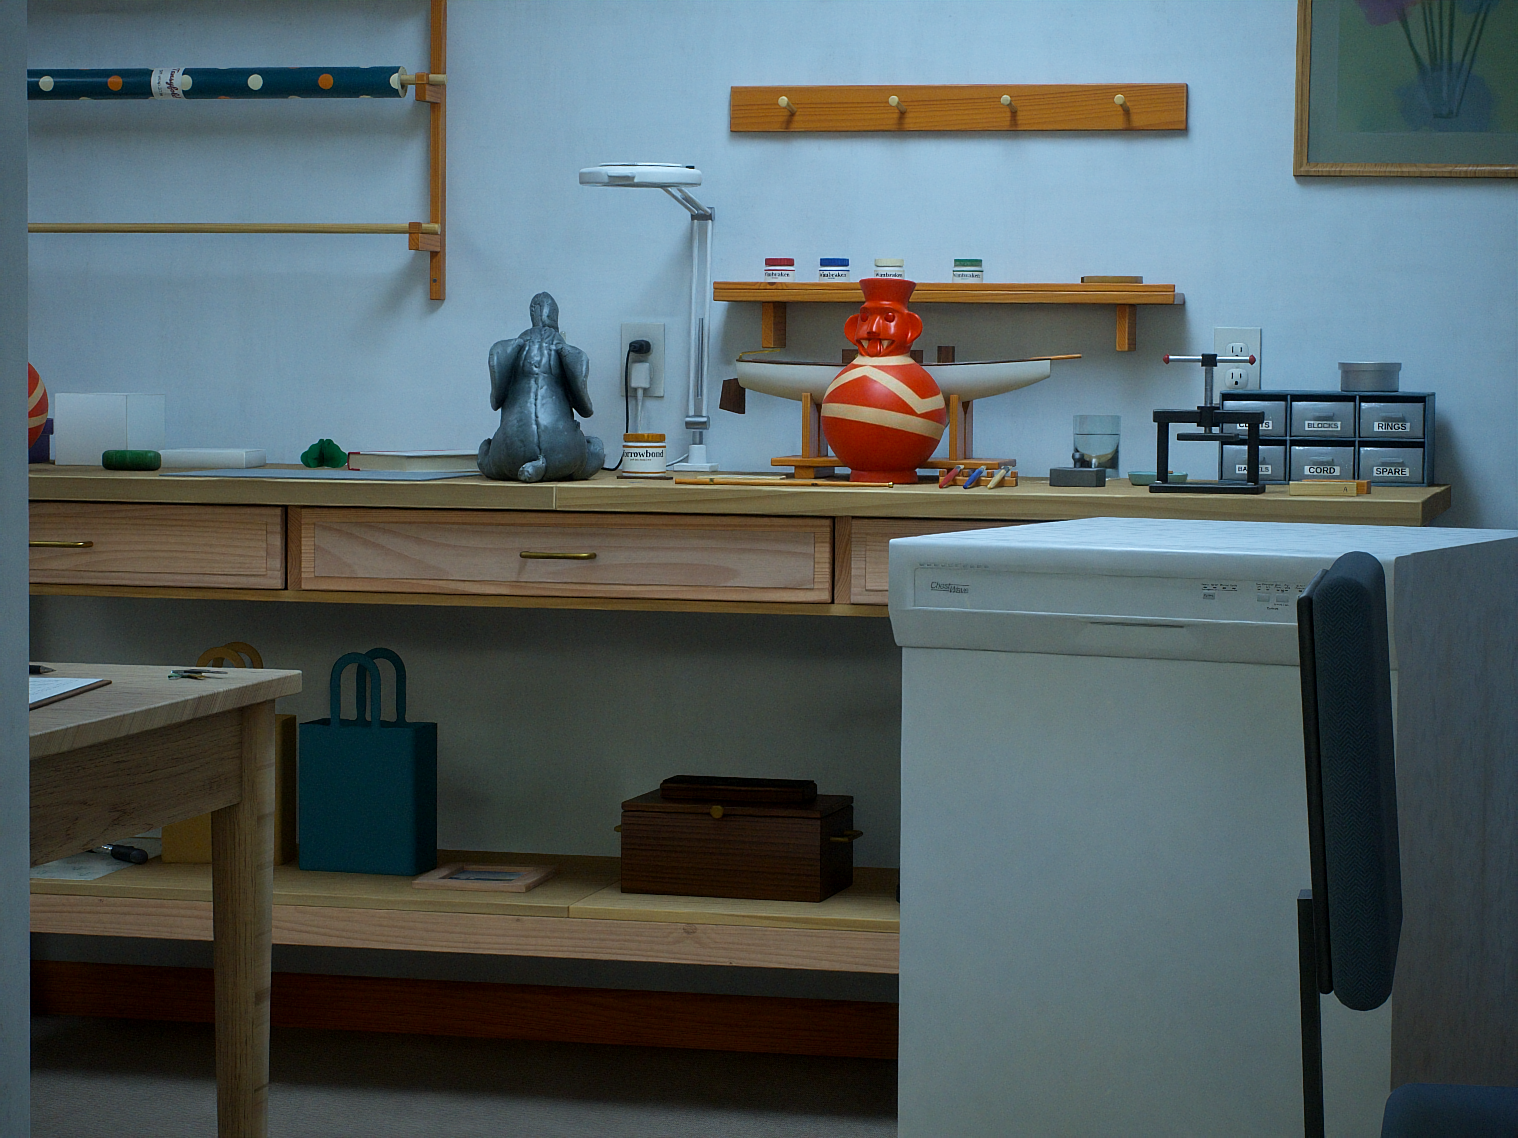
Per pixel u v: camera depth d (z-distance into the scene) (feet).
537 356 17.958
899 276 19.044
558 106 19.650
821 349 19.399
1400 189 18.680
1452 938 14.726
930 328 19.262
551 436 17.807
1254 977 14.330
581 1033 19.852
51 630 20.467
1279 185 18.816
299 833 19.046
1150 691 14.462
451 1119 17.886
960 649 14.813
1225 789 14.345
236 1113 13.388
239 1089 13.379
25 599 10.984
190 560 18.122
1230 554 14.185
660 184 18.077
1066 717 14.624
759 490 17.370
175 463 19.296
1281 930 14.272
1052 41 19.037
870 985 19.525
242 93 19.725
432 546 17.837
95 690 12.654
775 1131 17.681
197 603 20.264
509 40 19.691
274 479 17.918
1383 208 18.705
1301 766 14.204
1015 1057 14.793
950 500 17.167
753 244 19.451
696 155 19.494
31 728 11.438
